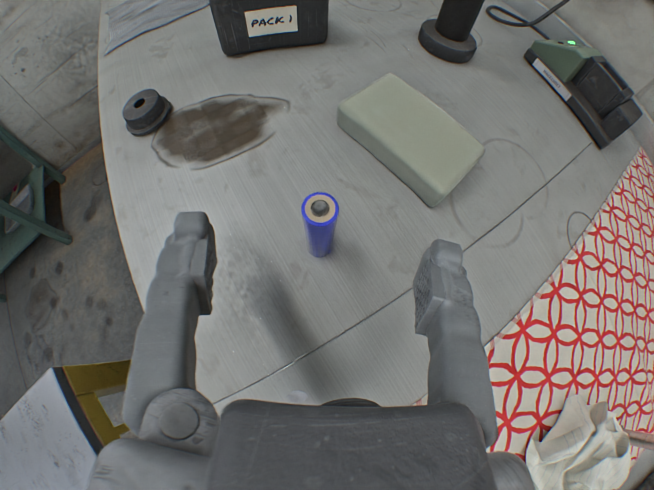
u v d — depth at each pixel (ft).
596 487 0.318
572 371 0.554
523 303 0.616
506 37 0.985
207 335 0.579
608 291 0.625
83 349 3.124
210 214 0.663
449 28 0.769
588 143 0.807
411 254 0.647
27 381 2.806
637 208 0.729
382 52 0.864
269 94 0.783
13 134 2.604
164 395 0.174
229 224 0.657
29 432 0.400
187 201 0.672
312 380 0.560
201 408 0.173
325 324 0.596
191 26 0.921
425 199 0.662
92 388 0.585
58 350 3.067
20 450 0.369
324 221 0.440
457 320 0.305
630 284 0.631
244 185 0.688
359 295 0.617
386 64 0.842
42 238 3.601
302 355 0.576
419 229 0.666
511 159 0.746
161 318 0.246
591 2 0.698
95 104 3.491
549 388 0.543
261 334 0.585
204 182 0.689
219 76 0.810
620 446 0.360
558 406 0.526
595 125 0.764
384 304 0.612
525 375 0.557
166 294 0.275
